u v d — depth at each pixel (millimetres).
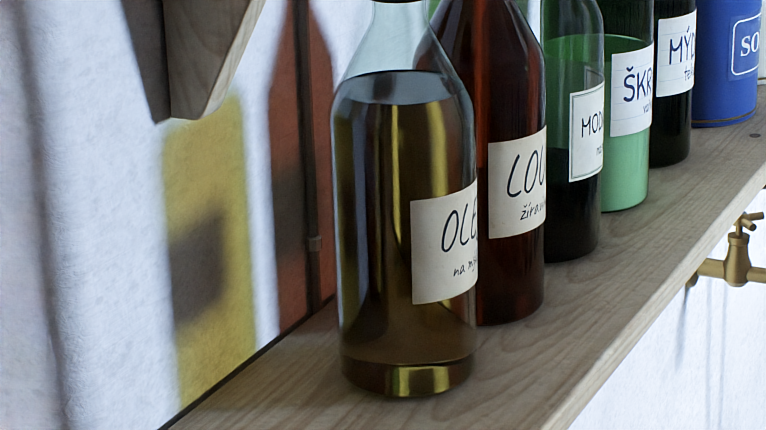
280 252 1037
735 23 1395
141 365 911
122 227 876
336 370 996
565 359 1002
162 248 914
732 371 2227
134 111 872
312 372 994
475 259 954
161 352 927
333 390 971
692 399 2048
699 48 1398
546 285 1109
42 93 810
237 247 988
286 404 956
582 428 1655
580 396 969
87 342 863
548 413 936
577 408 967
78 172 835
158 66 886
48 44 804
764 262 2316
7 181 830
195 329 957
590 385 984
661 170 1322
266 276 1025
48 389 866
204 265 957
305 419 938
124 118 864
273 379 987
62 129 820
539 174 1030
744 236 1909
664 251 1161
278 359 1013
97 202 853
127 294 889
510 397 956
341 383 979
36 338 857
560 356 1006
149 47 876
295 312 1066
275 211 1024
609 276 1121
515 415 935
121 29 851
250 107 980
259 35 978
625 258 1150
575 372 985
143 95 877
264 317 1030
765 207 2275
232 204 976
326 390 971
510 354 1010
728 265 1918
